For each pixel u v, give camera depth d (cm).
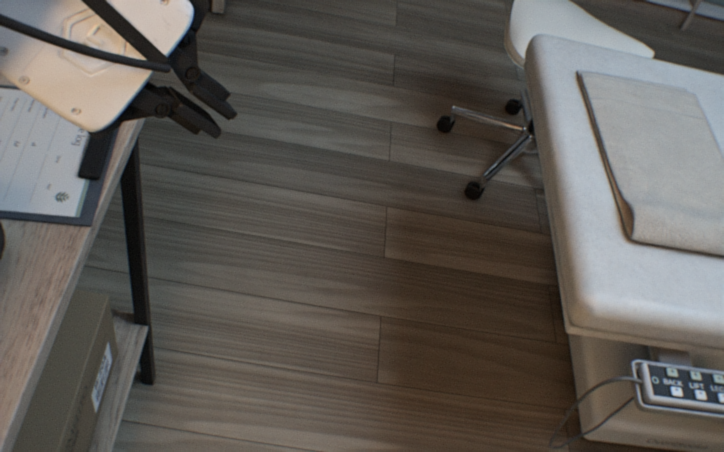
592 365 156.5
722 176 119.4
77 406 102.2
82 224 77.0
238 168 195.3
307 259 178.4
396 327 169.4
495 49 259.4
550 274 189.4
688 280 103.8
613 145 119.7
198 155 195.9
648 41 286.7
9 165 80.6
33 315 68.7
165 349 154.5
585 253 104.0
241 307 165.4
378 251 184.2
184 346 155.9
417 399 157.3
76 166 82.3
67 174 81.2
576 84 133.5
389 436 150.1
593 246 104.9
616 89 130.9
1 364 64.7
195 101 210.7
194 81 44.2
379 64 239.6
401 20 261.0
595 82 131.8
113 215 176.7
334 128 213.4
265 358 157.6
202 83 45.1
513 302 180.7
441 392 159.6
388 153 210.2
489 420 156.8
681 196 113.5
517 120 232.5
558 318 179.8
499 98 239.0
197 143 199.0
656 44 286.4
